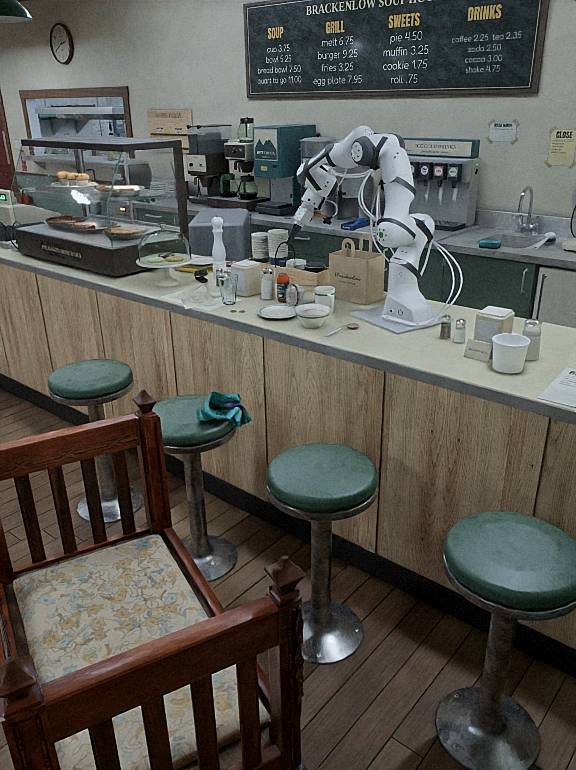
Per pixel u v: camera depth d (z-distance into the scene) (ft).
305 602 7.883
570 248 11.762
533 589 4.940
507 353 6.593
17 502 10.023
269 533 9.196
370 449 7.649
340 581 8.264
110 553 6.255
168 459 10.599
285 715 4.270
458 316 8.416
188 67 18.211
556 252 11.765
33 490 10.323
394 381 7.122
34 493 10.244
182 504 9.892
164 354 9.755
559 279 11.475
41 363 12.473
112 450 6.248
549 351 7.231
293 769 4.534
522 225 13.329
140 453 6.393
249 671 4.002
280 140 15.143
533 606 4.909
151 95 19.536
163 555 6.221
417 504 7.485
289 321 8.357
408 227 7.730
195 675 3.756
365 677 6.898
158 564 6.091
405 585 8.008
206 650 3.727
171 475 10.659
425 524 7.506
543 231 13.266
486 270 12.309
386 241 7.721
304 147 14.924
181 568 6.248
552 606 4.920
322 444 7.041
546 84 12.443
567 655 6.795
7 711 3.232
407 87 14.172
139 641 5.238
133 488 10.264
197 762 4.424
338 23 14.735
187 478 8.091
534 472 6.347
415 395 7.000
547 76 12.387
